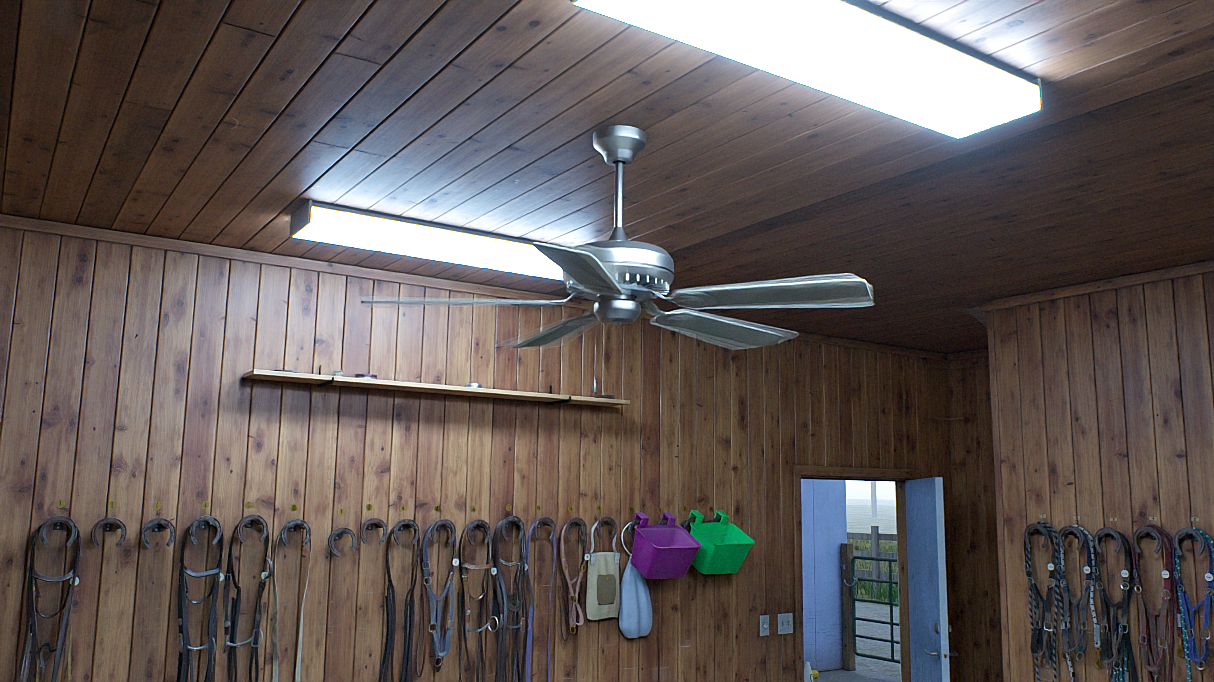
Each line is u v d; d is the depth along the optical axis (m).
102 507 3.689
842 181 3.126
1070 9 2.006
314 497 4.152
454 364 4.606
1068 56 2.219
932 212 3.444
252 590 3.960
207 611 3.853
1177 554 4.019
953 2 1.988
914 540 6.016
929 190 3.201
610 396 4.917
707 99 2.499
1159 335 4.198
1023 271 4.300
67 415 3.661
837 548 10.991
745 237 3.814
